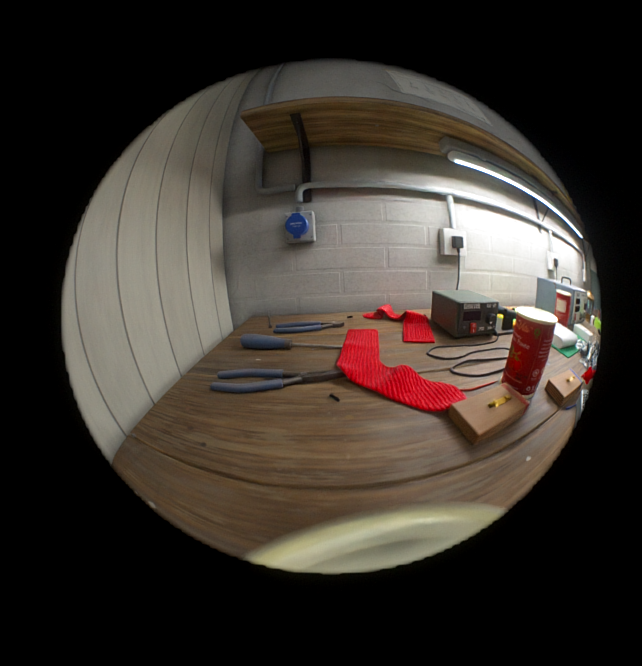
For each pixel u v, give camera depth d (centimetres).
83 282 12.4
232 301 66.5
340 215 58.8
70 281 8.2
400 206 57.4
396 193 56.2
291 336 49.5
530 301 64.1
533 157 37.9
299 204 58.0
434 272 62.9
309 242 61.3
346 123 37.3
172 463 13.1
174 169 29.4
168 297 36.7
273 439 19.5
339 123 37.3
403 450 17.0
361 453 17.4
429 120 29.5
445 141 36.1
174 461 13.5
